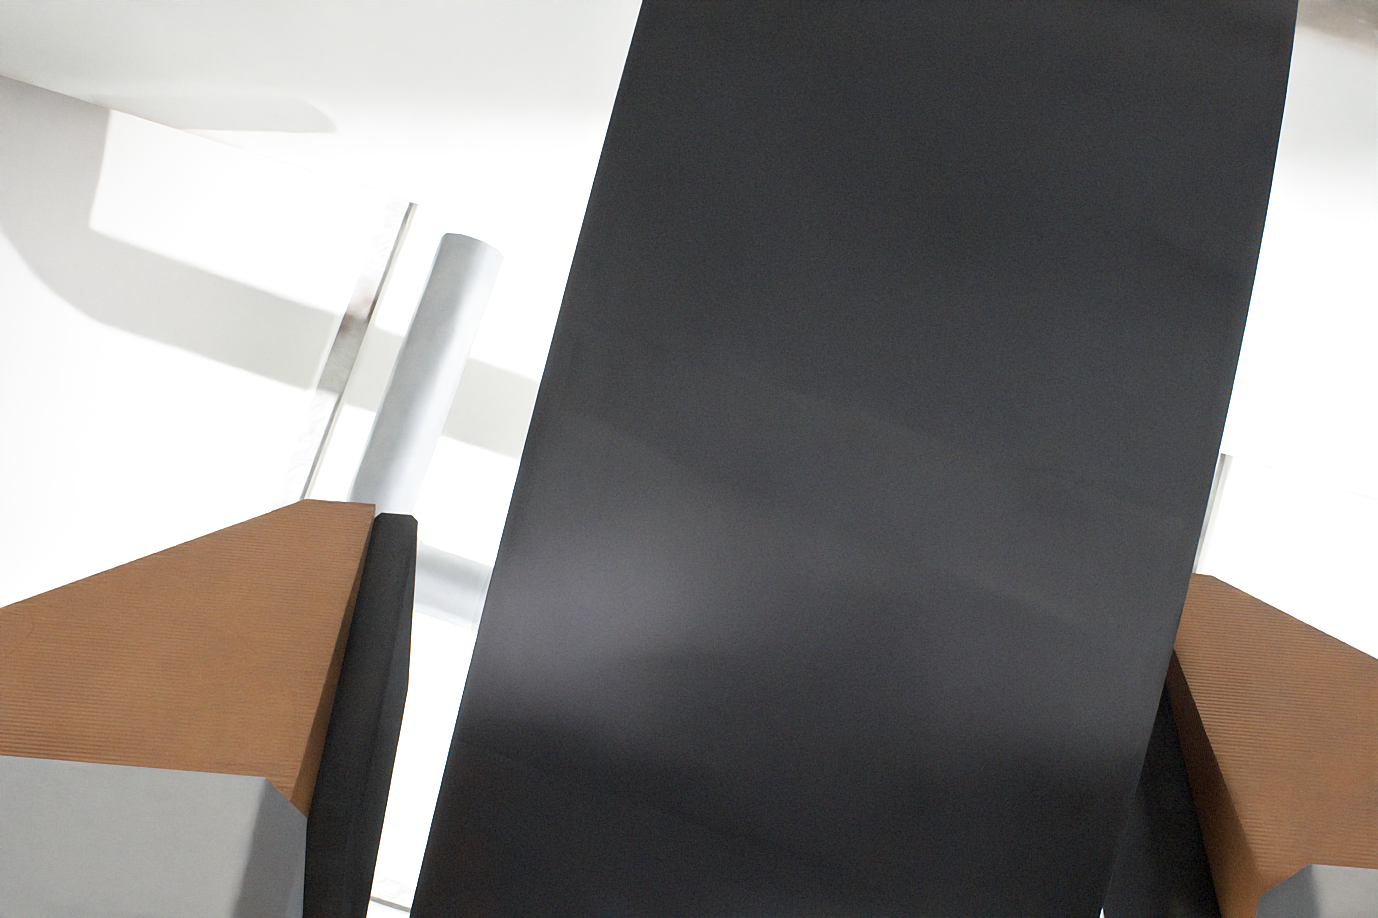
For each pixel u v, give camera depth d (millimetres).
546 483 124
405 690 154
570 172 412
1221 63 130
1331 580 431
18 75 434
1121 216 127
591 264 125
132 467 423
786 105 127
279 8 396
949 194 126
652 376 124
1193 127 129
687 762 124
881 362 124
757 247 125
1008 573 124
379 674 139
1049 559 124
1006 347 125
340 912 128
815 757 124
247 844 112
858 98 128
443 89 402
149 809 113
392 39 395
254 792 115
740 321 124
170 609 138
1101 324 125
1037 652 124
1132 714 124
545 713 124
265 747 125
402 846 408
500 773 125
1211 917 128
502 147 412
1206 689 139
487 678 124
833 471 124
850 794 124
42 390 426
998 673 124
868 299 125
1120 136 128
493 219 431
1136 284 126
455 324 394
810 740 124
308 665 133
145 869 110
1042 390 125
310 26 398
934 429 124
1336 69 340
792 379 124
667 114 126
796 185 126
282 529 148
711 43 128
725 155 126
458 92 402
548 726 124
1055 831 124
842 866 125
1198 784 136
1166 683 145
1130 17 131
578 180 414
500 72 394
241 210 437
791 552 124
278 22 399
